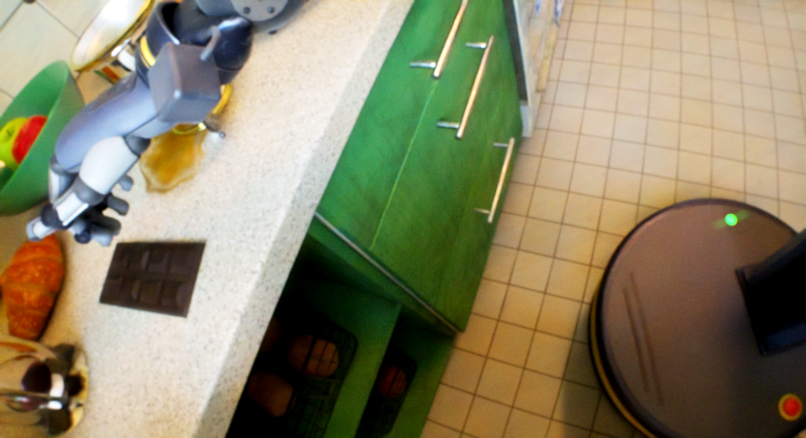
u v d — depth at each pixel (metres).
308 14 0.419
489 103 0.821
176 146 0.401
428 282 0.694
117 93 0.226
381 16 0.379
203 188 0.359
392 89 0.468
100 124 0.223
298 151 0.335
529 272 1.124
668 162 1.106
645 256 0.792
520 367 1.029
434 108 0.583
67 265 0.395
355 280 0.616
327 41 0.386
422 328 1.019
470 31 0.656
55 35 0.558
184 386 0.279
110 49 0.278
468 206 0.816
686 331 0.705
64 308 0.368
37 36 0.532
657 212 0.822
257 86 0.394
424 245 0.646
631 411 0.691
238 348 0.292
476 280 0.993
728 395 0.630
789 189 0.942
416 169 0.567
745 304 0.680
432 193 0.635
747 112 1.071
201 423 0.267
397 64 0.467
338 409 0.636
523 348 1.045
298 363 0.638
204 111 0.159
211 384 0.274
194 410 0.268
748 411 0.604
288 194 0.320
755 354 0.638
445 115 0.624
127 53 0.297
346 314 0.702
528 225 1.180
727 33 1.198
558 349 1.014
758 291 0.643
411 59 0.494
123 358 0.311
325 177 0.353
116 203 0.307
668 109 1.170
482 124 0.803
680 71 1.206
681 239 0.777
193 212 0.350
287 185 0.324
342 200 0.422
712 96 1.133
